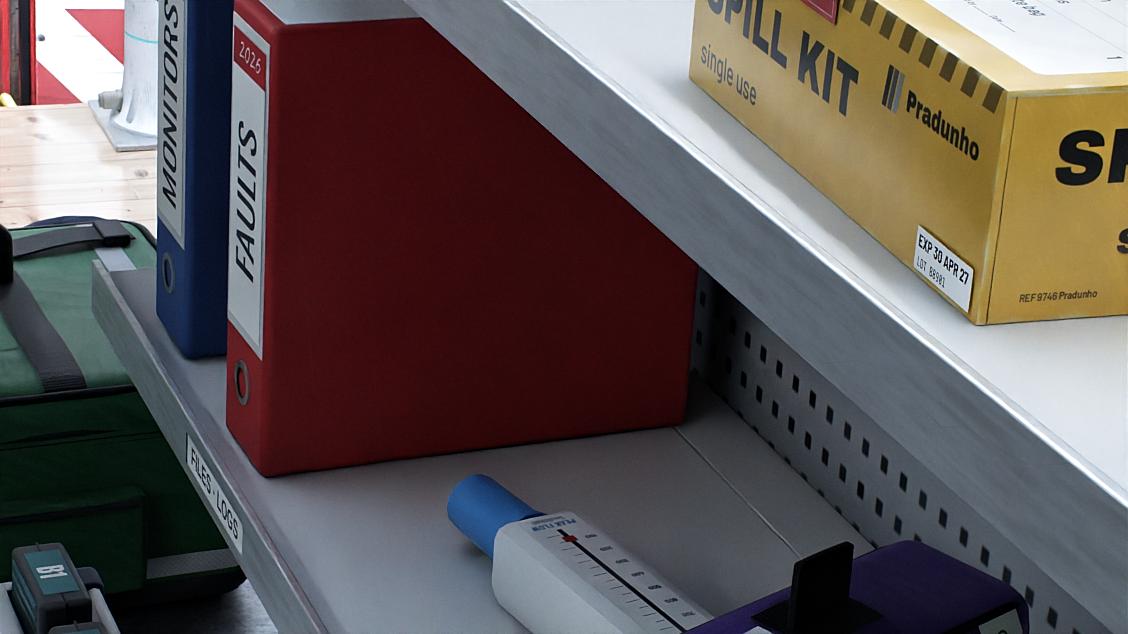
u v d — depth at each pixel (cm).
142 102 355.4
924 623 104.5
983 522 126.5
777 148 91.3
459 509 132.0
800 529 137.8
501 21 103.8
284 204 133.7
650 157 91.8
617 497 139.8
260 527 132.7
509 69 103.5
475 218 138.2
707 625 103.4
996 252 77.9
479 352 141.2
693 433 147.5
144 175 344.5
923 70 80.7
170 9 147.6
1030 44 80.2
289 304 135.9
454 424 142.3
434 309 139.2
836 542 136.7
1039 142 76.9
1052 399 74.3
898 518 134.1
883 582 106.9
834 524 138.5
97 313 162.6
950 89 79.2
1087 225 78.5
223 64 146.2
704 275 152.9
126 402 195.5
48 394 193.3
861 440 137.0
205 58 145.7
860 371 79.0
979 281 78.3
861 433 136.9
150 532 200.0
